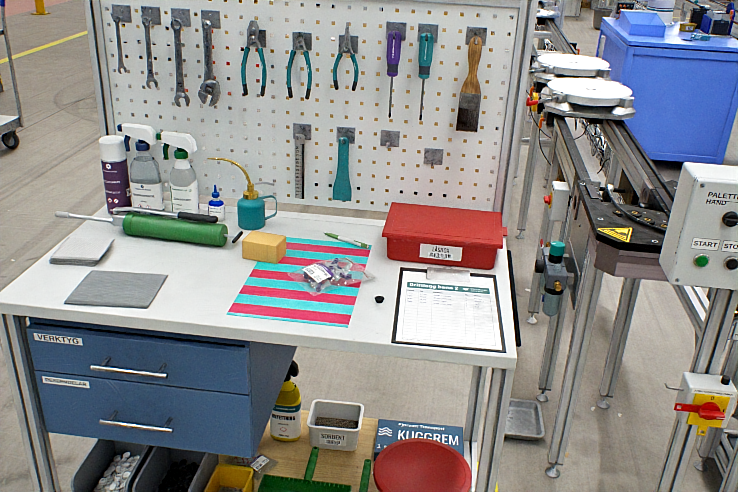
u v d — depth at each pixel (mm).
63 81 6707
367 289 1612
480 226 1753
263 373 1668
